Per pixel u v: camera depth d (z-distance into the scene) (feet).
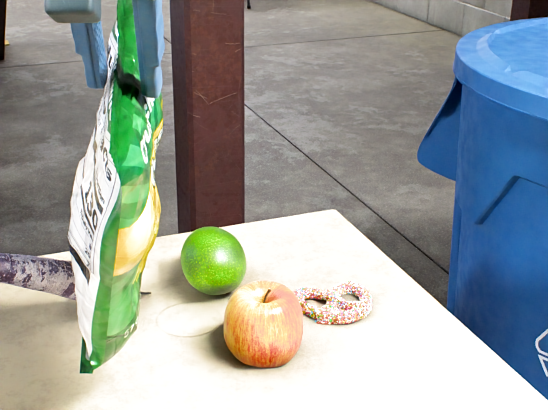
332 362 2.636
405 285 3.078
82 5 1.329
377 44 16.703
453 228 5.280
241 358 2.588
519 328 4.617
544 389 4.613
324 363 2.631
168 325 2.822
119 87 1.850
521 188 4.353
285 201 9.780
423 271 8.284
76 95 13.461
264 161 10.922
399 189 10.127
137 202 1.884
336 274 3.148
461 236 5.150
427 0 18.352
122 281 2.083
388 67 15.147
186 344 2.720
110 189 1.860
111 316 2.158
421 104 13.180
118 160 1.741
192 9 4.377
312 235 3.443
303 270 3.174
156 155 11.086
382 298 2.993
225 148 4.753
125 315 2.204
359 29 17.894
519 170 4.268
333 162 10.910
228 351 2.686
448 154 5.291
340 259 3.256
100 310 2.142
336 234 3.453
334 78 14.471
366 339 2.755
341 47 16.458
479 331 4.942
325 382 2.542
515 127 4.224
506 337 4.719
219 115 4.662
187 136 4.677
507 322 4.683
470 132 4.650
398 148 11.397
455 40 17.062
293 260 3.246
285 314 2.533
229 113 4.679
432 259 8.522
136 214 1.896
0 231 9.010
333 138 11.735
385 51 16.200
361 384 2.535
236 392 2.494
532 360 4.610
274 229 3.491
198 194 4.803
